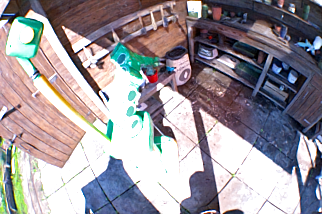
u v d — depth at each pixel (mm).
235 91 1767
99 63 1292
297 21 824
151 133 765
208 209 707
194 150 1358
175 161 1155
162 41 1747
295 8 734
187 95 1881
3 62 473
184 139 1468
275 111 1398
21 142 757
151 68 1287
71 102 1410
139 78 627
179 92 1946
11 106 642
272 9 1041
